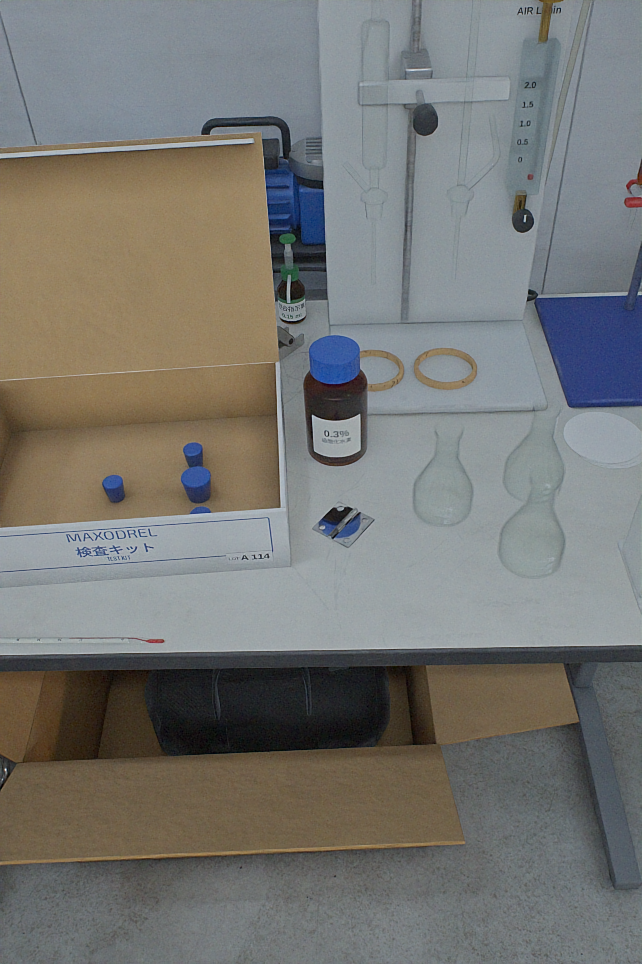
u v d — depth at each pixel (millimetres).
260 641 769
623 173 1461
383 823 946
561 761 1428
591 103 1377
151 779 1049
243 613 793
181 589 817
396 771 1042
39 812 994
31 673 1184
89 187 866
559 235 1546
